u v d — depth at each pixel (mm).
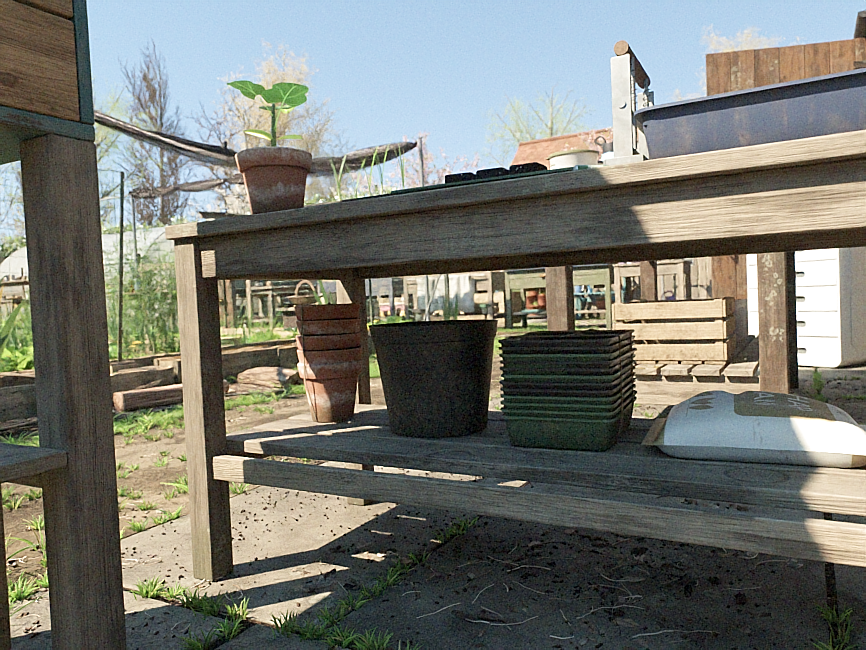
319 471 1035
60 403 766
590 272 8137
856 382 3074
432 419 1113
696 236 748
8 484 1923
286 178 1122
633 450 974
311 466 1051
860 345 3599
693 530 766
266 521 1470
